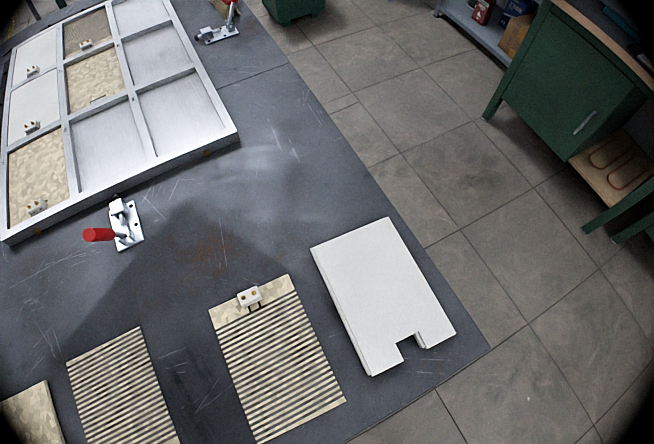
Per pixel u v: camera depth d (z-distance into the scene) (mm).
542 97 1384
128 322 553
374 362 505
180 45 859
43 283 583
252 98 782
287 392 503
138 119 721
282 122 747
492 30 2012
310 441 474
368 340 519
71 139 706
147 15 936
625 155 1447
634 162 1430
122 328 548
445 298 568
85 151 703
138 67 824
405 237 619
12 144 703
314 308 563
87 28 918
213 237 623
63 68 820
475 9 2009
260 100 779
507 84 1530
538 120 1459
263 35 892
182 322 554
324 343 538
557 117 1359
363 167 690
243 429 481
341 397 499
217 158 705
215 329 546
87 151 703
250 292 552
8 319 549
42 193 648
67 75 823
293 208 649
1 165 676
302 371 516
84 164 687
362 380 512
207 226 633
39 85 795
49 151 698
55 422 465
